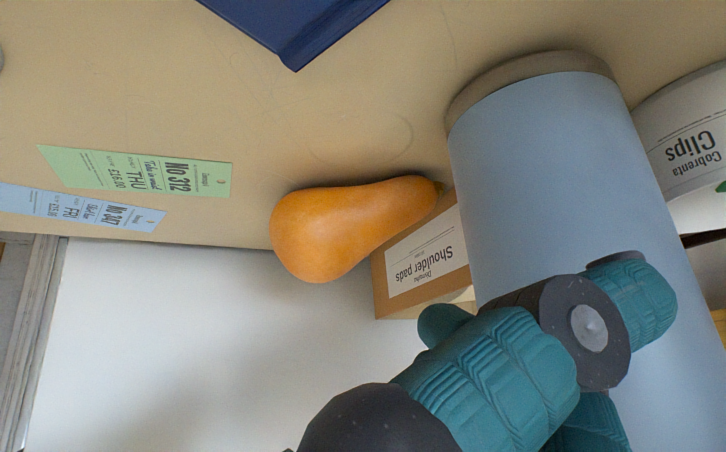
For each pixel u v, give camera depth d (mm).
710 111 184
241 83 180
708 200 248
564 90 157
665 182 196
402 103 202
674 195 191
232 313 383
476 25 160
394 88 191
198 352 357
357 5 121
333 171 262
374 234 258
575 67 161
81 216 296
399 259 362
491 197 160
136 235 340
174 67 168
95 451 301
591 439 59
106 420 311
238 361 369
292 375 386
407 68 179
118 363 328
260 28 126
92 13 142
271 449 354
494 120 166
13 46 152
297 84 184
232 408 353
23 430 2210
